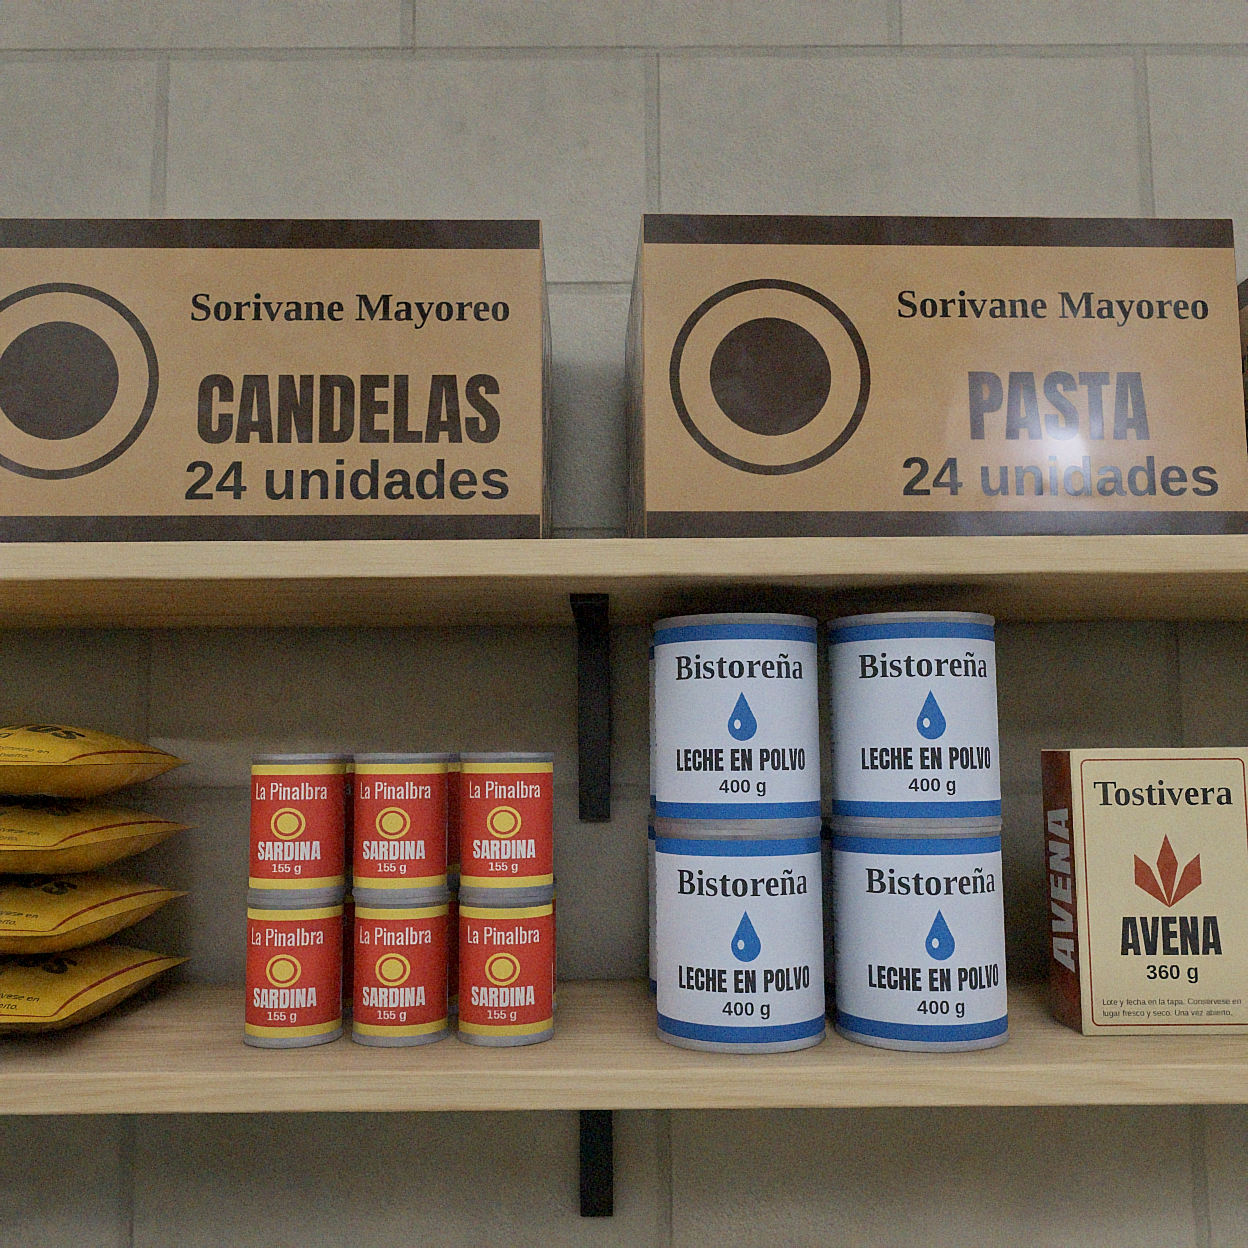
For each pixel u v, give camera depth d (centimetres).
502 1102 66.6
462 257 74.2
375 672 96.1
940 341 73.7
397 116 100.8
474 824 73.9
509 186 100.2
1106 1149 92.7
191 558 69.5
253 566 69.5
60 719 95.7
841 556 69.7
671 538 70.0
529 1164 92.4
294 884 73.0
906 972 70.6
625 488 97.7
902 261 74.1
